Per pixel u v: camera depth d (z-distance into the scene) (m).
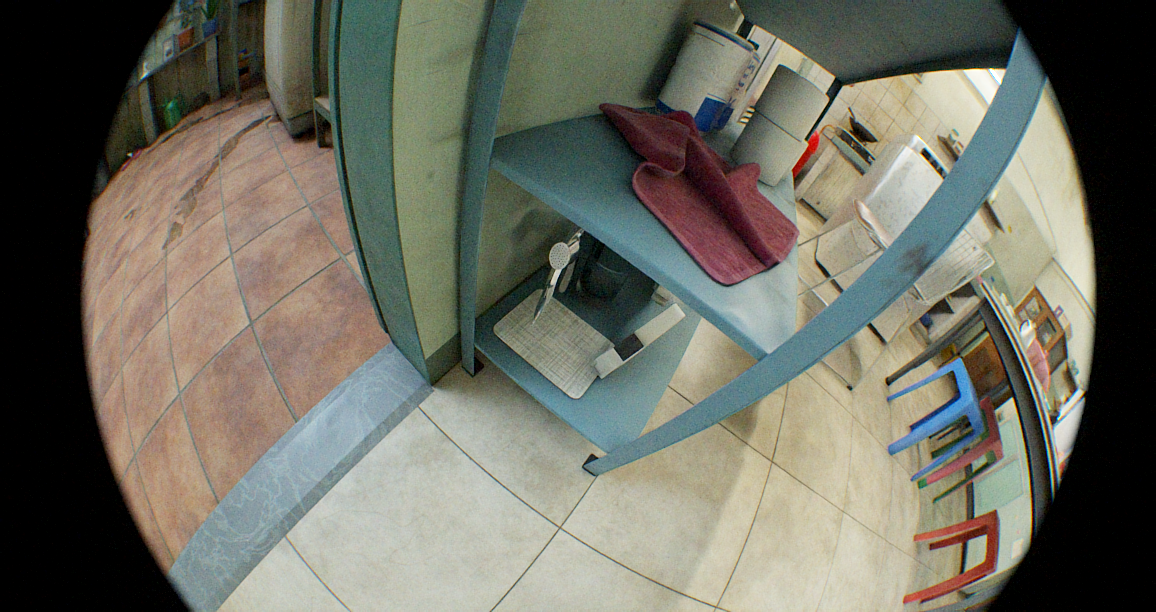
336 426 0.417
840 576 0.447
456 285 0.420
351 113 0.202
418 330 0.398
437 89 0.194
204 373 0.305
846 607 0.369
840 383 0.942
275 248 0.558
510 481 0.486
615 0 0.259
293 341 0.466
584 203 0.241
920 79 1.125
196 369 0.293
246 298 0.452
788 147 0.406
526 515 0.455
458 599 0.318
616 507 0.508
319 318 0.522
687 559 0.463
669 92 0.455
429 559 0.348
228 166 0.615
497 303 0.590
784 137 0.396
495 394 0.579
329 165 0.799
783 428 0.734
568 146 0.298
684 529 0.505
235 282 0.452
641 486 0.547
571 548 0.436
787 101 0.363
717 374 0.782
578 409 0.470
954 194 0.077
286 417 0.378
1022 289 0.951
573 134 0.322
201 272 0.400
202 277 0.397
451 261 0.374
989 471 0.637
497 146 0.260
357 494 0.367
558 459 0.539
